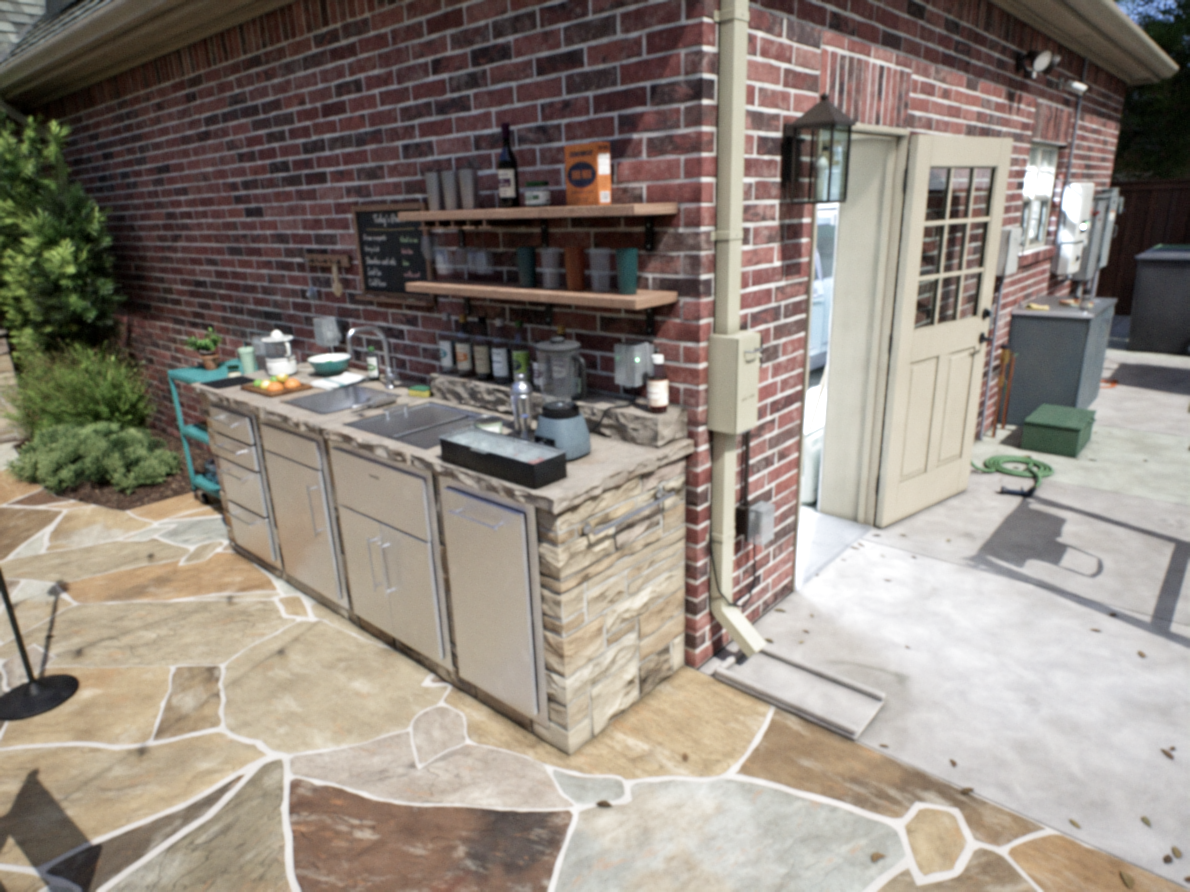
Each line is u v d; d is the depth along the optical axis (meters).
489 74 2.874
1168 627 3.110
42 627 3.421
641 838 2.167
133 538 4.346
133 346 6.446
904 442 4.053
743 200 2.583
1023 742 2.491
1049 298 6.160
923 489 4.282
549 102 2.712
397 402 3.332
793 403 3.160
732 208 2.435
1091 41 5.550
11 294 5.733
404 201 3.425
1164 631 3.083
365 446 2.809
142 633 3.340
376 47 3.278
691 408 2.637
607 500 2.396
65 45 4.639
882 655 2.988
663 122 2.418
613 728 2.627
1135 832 2.129
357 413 3.172
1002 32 4.323
